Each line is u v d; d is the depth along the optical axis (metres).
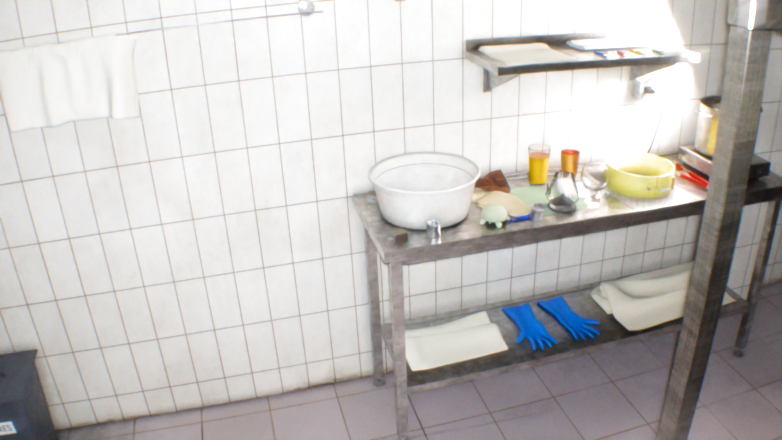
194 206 2.421
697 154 2.674
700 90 2.834
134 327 2.558
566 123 2.713
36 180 2.206
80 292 2.430
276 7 2.202
